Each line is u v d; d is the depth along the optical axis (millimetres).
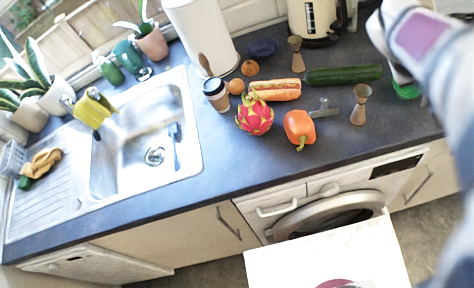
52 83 1026
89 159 948
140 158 1067
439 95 85
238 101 760
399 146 550
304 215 838
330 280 537
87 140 990
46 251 912
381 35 185
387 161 623
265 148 679
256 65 752
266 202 770
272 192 730
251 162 682
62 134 1085
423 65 104
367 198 774
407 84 282
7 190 1117
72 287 1372
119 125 1077
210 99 704
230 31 839
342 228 600
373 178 702
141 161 1059
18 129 1170
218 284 1542
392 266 525
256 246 1307
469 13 387
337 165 611
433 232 1138
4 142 1146
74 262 1050
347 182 710
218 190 695
